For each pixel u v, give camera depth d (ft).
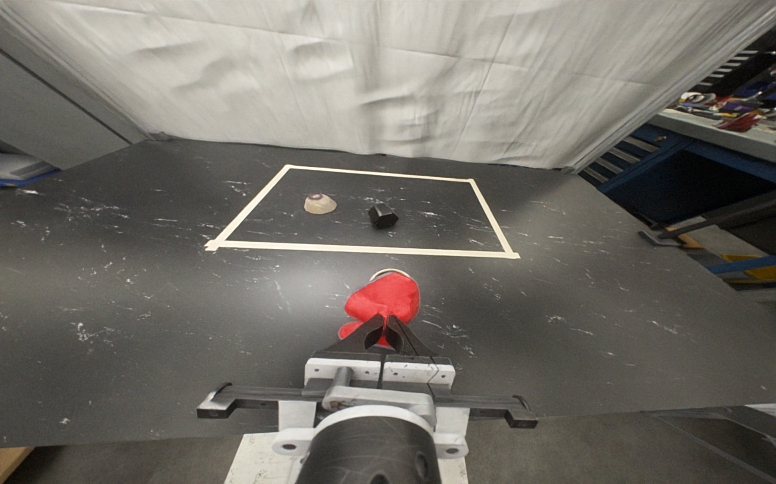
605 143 1.886
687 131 2.464
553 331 0.877
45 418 0.547
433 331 0.824
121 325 0.725
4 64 1.782
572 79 1.456
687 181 3.308
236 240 1.062
